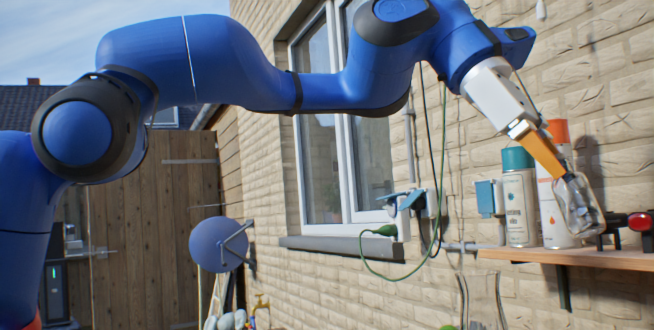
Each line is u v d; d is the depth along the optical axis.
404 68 0.759
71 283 6.703
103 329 4.676
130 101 0.638
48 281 5.865
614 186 1.021
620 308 1.018
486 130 1.363
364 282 2.122
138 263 4.862
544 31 1.168
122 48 0.659
